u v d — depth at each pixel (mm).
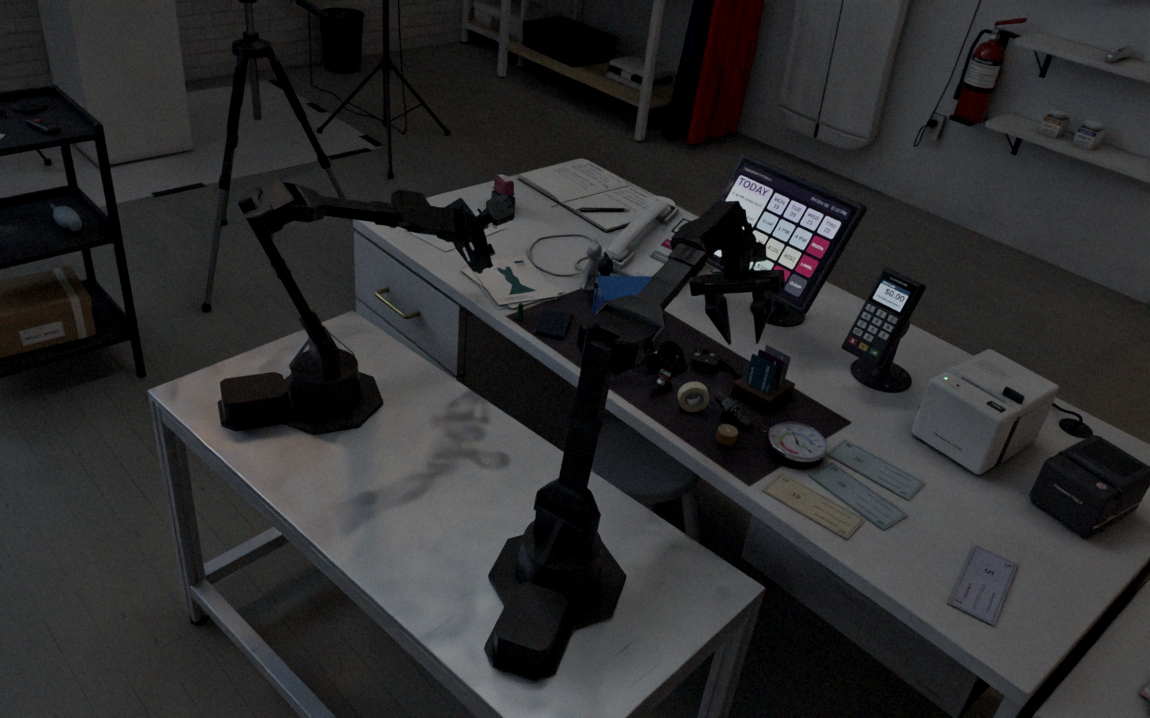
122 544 2355
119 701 1994
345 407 1813
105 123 4045
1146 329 3780
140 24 3955
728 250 1532
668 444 1684
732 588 1547
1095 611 1427
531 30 5500
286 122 4771
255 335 3172
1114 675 1367
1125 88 3783
